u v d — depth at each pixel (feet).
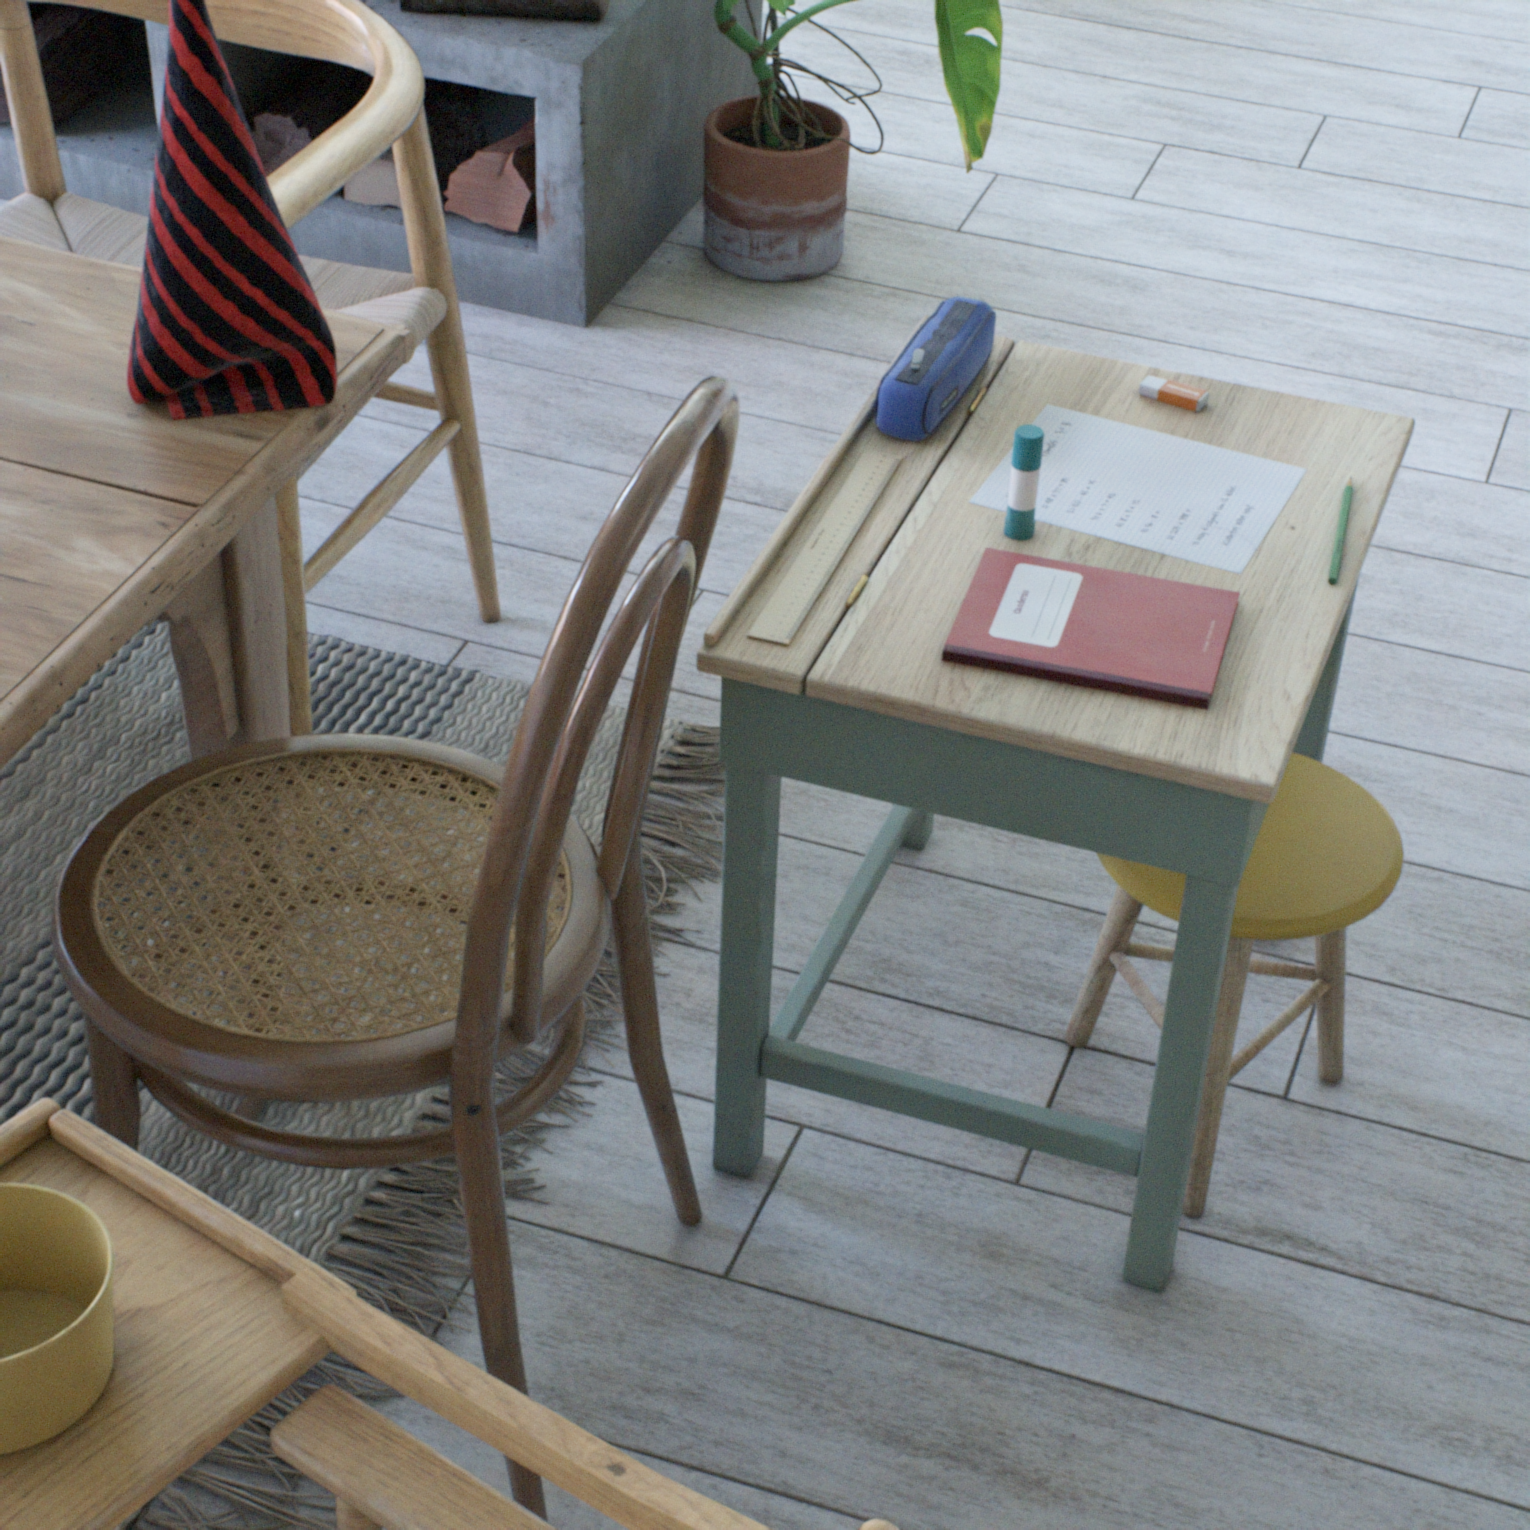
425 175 9.436
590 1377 7.892
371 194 12.718
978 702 7.223
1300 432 8.386
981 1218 8.446
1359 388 12.564
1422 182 14.233
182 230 6.722
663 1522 4.322
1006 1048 9.043
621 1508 4.377
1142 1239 8.142
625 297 12.884
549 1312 8.072
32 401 6.944
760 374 12.399
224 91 6.615
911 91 14.799
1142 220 13.766
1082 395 8.497
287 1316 4.714
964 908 9.585
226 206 6.699
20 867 9.464
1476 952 9.544
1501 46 15.598
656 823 9.865
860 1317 8.121
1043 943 9.462
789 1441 7.751
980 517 7.926
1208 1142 8.362
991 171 14.109
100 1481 4.437
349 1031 6.707
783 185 12.759
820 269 13.105
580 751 6.122
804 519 7.870
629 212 12.817
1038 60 15.189
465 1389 4.518
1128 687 7.265
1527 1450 7.870
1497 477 12.013
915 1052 9.005
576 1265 8.217
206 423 6.917
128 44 13.464
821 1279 8.221
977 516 7.930
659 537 11.321
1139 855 7.329
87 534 6.506
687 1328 8.050
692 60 13.144
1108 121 14.631
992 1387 7.937
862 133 14.375
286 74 13.213
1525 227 13.888
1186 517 7.978
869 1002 9.183
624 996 7.753
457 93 13.412
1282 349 12.815
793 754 7.499
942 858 9.795
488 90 13.778
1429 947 9.552
